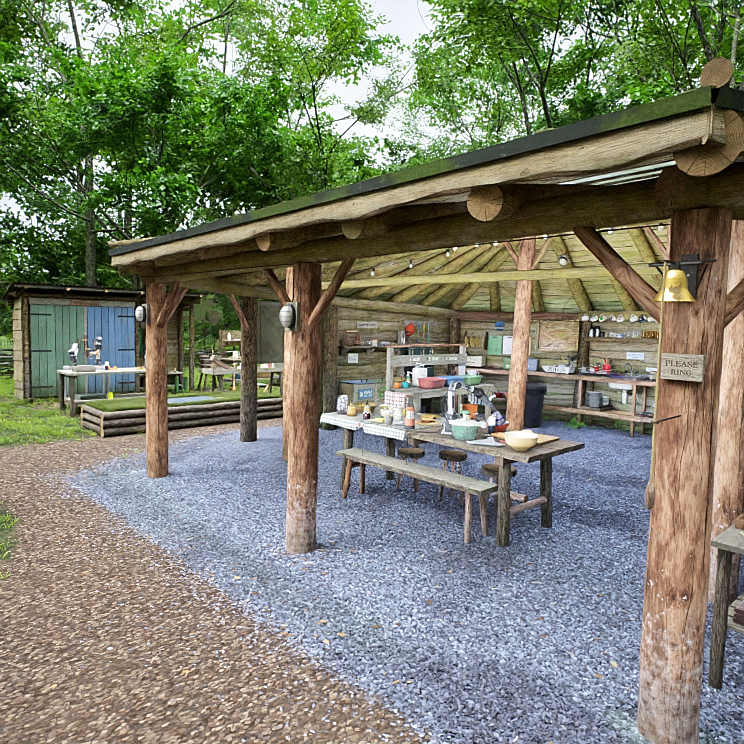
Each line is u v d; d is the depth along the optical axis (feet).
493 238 9.591
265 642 9.924
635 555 14.164
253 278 25.490
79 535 14.542
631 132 6.683
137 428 27.237
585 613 11.262
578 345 33.154
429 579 12.537
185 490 18.571
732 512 11.511
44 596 11.340
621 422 31.715
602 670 9.386
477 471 21.894
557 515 17.048
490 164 8.111
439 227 10.136
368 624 10.592
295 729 7.833
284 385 22.733
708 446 7.300
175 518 15.970
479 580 12.565
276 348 27.793
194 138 71.443
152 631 10.183
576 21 98.465
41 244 87.676
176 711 8.123
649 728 7.779
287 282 22.423
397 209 11.205
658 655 7.644
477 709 8.338
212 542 14.319
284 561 13.294
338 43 57.245
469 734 7.817
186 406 28.970
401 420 18.274
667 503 7.515
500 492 14.490
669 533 7.504
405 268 29.694
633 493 19.474
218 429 28.877
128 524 15.412
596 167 7.001
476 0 61.837
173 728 7.789
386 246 11.188
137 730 7.732
